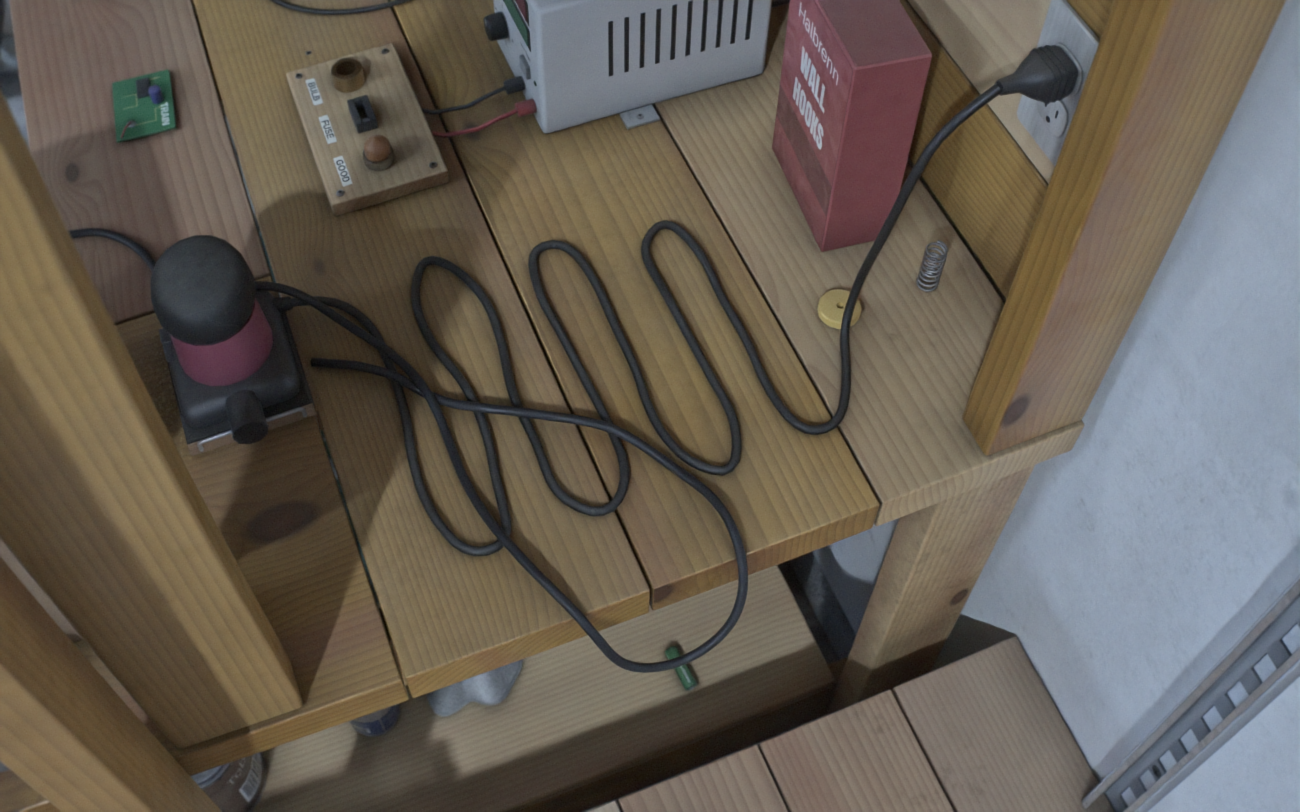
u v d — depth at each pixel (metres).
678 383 1.016
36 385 0.529
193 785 0.868
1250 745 0.943
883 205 1.057
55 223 0.493
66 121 1.160
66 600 0.661
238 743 0.865
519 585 0.923
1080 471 1.070
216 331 0.900
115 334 0.567
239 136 1.149
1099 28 0.829
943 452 0.986
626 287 1.064
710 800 1.183
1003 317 0.889
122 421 0.569
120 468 0.594
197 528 0.657
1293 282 0.758
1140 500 0.996
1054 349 0.882
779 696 1.427
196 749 0.853
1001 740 1.215
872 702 1.235
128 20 1.234
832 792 1.188
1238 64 0.691
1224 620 0.933
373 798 1.357
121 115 1.155
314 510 0.952
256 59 1.202
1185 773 1.015
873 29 0.941
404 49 1.210
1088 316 0.863
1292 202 0.737
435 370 1.018
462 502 0.957
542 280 1.067
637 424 0.995
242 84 1.184
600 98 1.140
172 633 0.728
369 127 1.128
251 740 0.869
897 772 1.198
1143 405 0.954
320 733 1.394
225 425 0.973
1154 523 0.986
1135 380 0.954
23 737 0.599
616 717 1.411
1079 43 0.846
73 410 0.551
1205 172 0.804
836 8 0.953
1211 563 0.929
